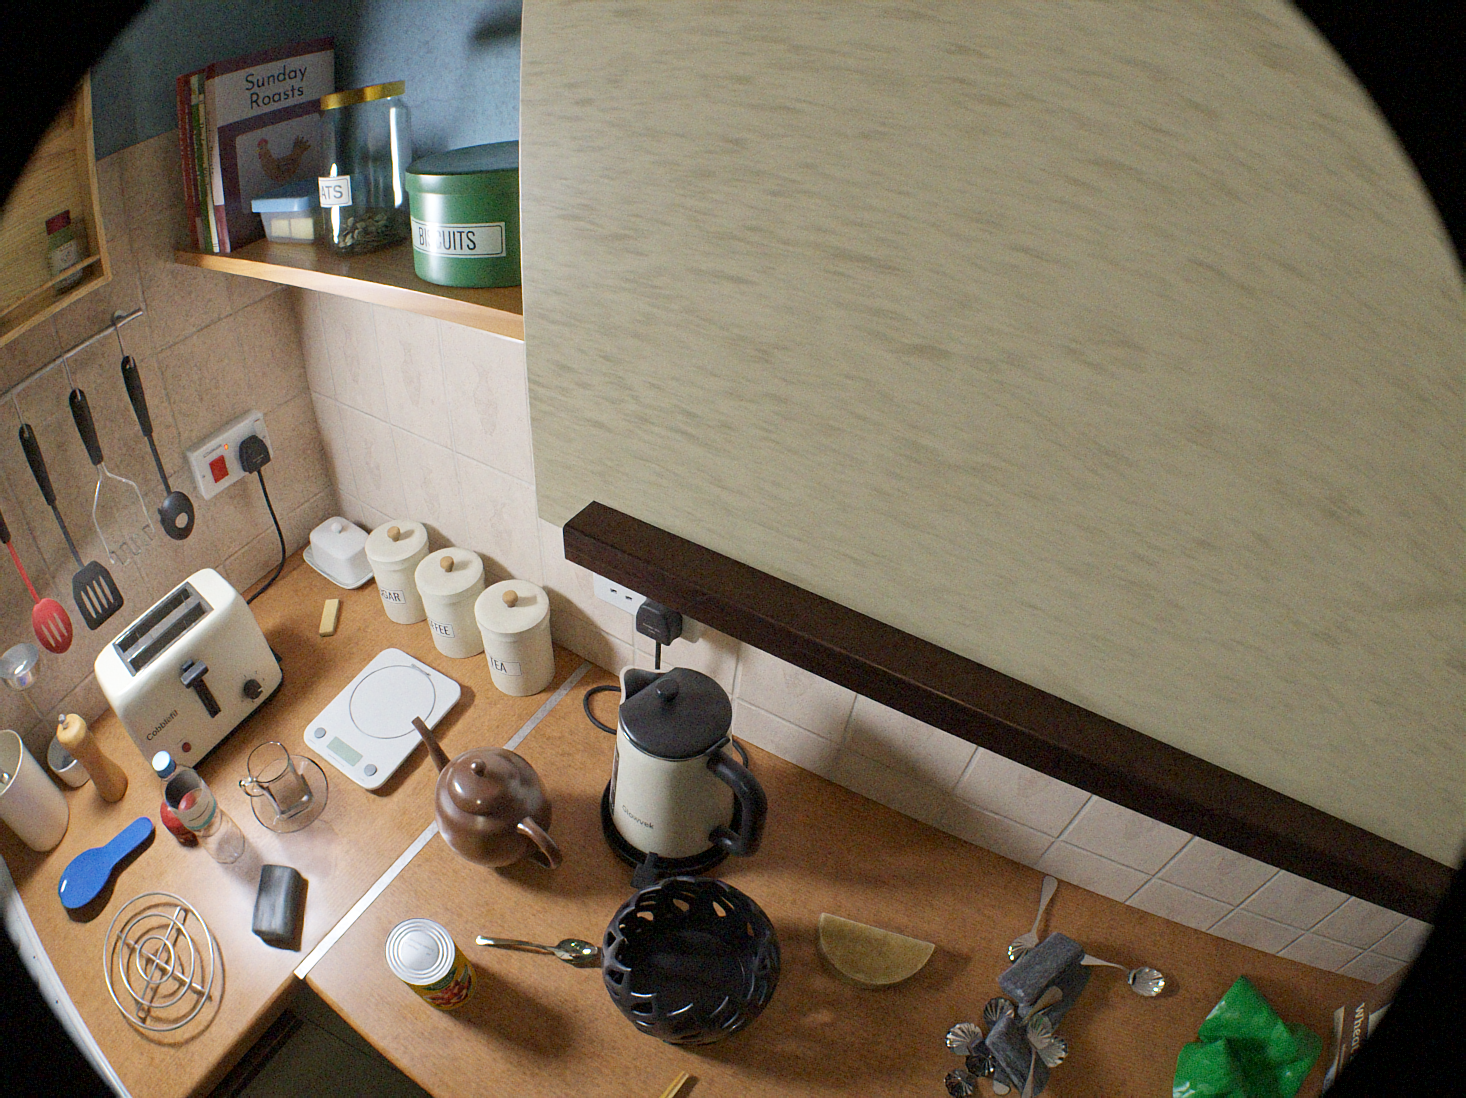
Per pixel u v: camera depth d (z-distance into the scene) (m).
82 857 0.629
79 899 0.579
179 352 0.797
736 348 0.281
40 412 0.601
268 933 0.632
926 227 0.216
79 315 0.610
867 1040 0.647
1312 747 0.228
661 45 0.217
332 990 0.619
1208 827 0.250
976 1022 0.658
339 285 0.551
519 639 0.905
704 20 0.204
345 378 0.984
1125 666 0.265
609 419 0.337
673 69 0.222
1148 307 0.190
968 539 0.275
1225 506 0.208
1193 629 0.239
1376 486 0.167
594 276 0.294
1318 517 0.187
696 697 0.722
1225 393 0.189
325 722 0.880
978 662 0.305
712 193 0.247
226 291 0.832
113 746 0.789
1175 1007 0.637
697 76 0.220
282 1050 0.643
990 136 0.186
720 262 0.262
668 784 0.701
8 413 0.549
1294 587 0.205
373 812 0.810
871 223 0.225
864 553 0.306
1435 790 0.190
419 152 0.682
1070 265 0.198
